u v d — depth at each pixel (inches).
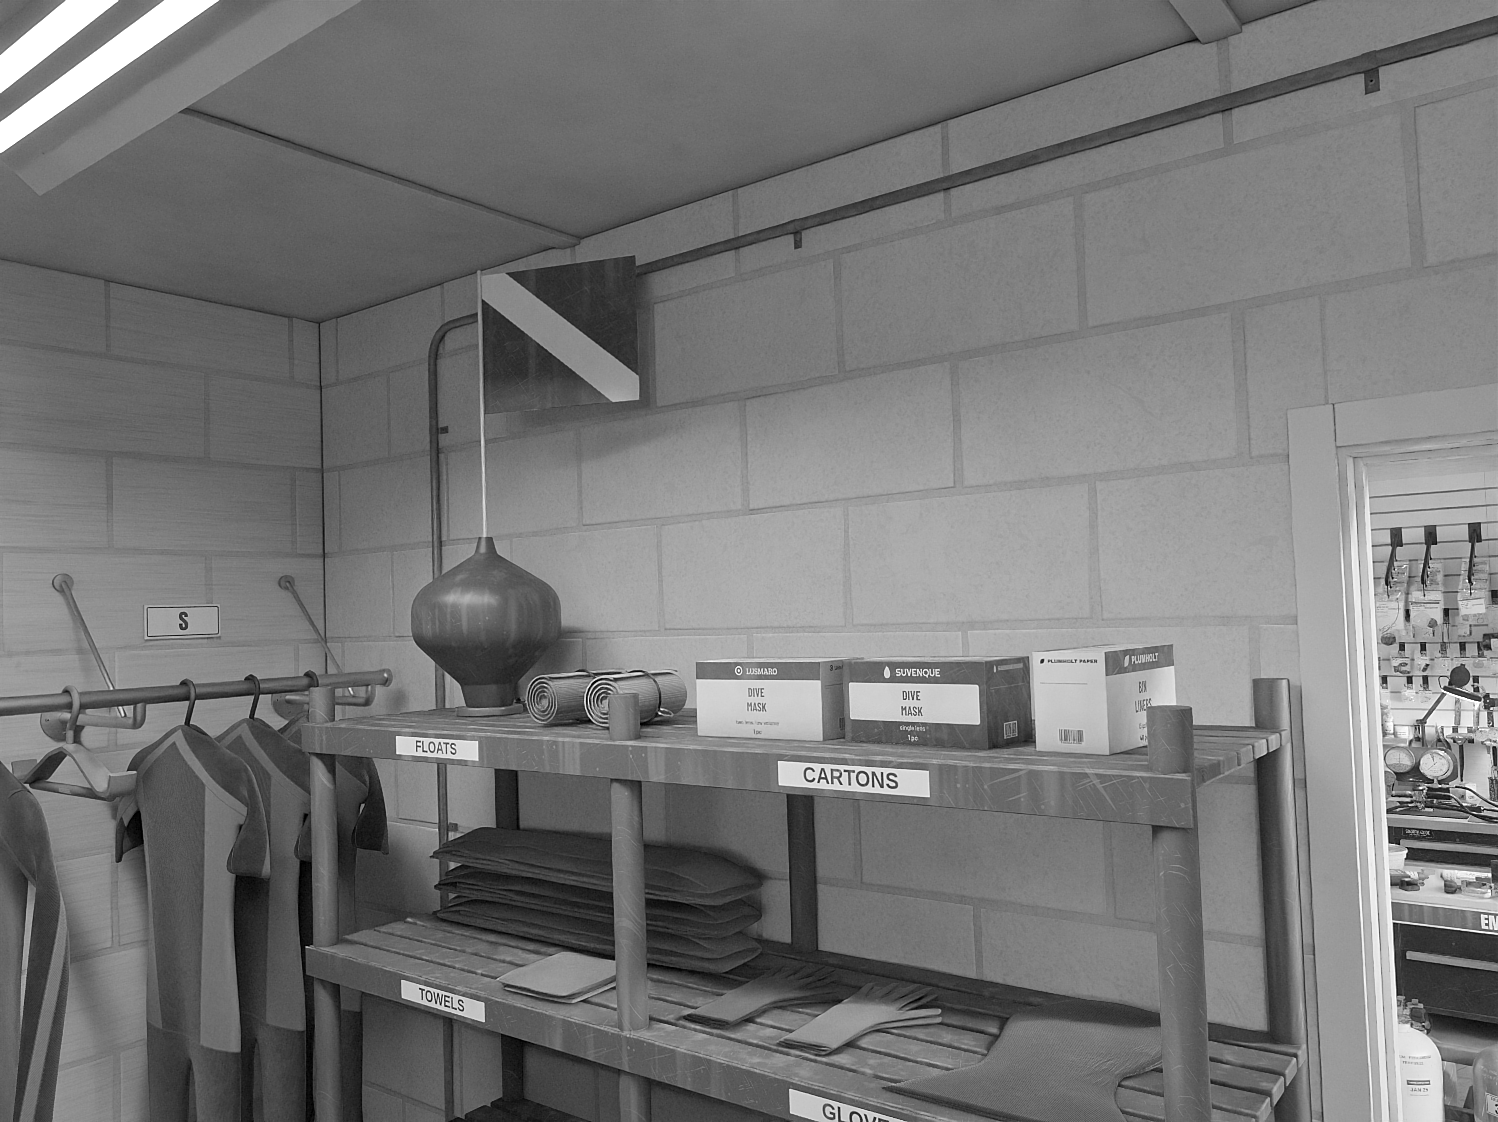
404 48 56.86
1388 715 204.34
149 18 47.93
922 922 67.81
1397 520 206.60
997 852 64.90
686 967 67.45
